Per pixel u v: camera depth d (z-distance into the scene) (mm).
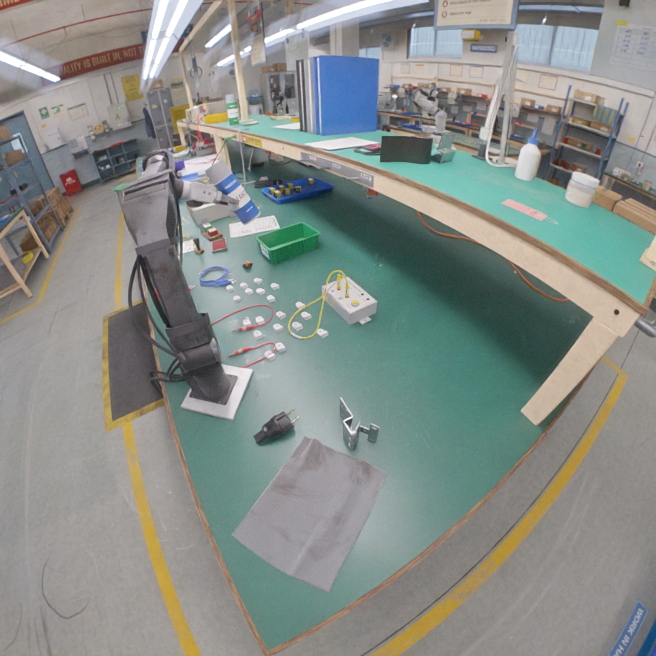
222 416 580
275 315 808
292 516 450
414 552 399
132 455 1237
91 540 925
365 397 619
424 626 752
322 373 666
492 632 699
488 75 3991
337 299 782
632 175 2872
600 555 804
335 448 540
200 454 529
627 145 2737
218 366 560
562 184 3938
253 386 644
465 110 4794
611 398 1343
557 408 564
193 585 859
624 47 355
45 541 877
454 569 888
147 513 1047
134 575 854
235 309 831
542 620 689
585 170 3424
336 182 1622
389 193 665
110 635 669
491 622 725
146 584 837
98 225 3475
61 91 3981
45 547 858
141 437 1310
